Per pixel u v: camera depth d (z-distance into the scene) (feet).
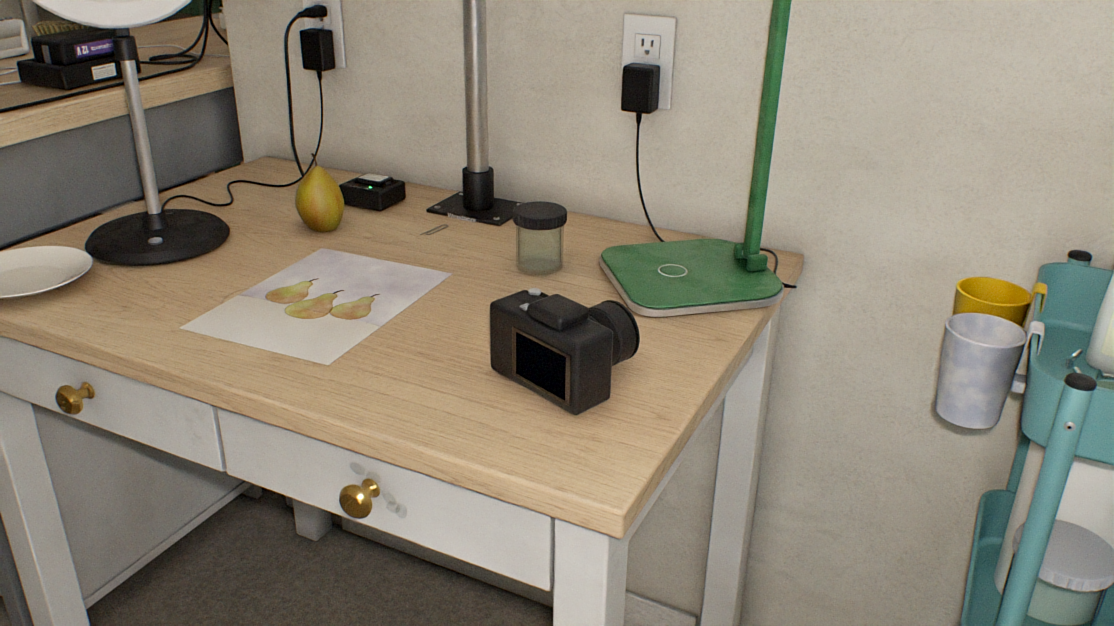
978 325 3.087
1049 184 3.449
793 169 3.859
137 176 4.745
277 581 5.622
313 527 5.904
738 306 3.446
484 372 3.020
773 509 4.539
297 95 4.893
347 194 4.391
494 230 4.163
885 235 3.791
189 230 3.943
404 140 4.693
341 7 4.559
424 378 2.980
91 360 3.191
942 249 3.711
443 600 5.497
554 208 3.718
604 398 2.844
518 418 2.775
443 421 2.756
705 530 4.774
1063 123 3.353
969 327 3.093
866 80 3.598
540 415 2.792
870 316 3.949
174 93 4.805
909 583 4.355
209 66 5.027
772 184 3.923
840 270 3.932
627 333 2.934
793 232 3.961
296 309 3.414
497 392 2.908
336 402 2.843
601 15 3.979
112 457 5.175
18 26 5.157
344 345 3.169
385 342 3.196
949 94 3.486
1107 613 3.533
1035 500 2.736
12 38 5.136
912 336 3.901
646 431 2.721
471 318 3.370
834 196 3.825
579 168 4.306
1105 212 3.401
